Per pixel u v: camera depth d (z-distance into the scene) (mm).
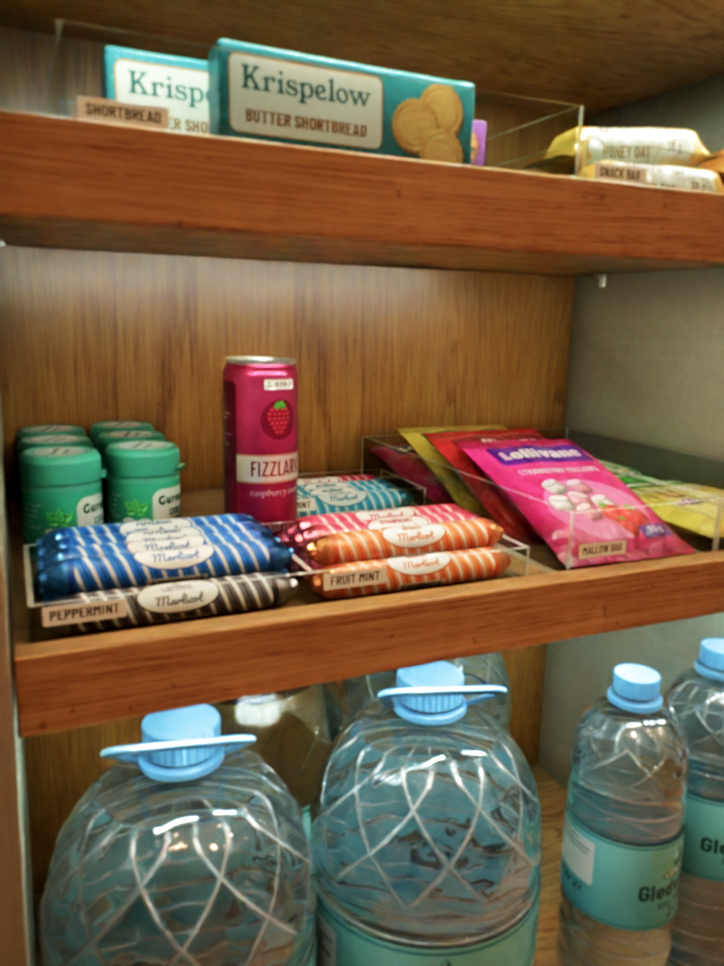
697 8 588
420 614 475
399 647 474
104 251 727
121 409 761
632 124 848
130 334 751
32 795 801
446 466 699
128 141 359
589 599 529
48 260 710
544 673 1051
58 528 501
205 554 463
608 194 471
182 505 741
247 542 478
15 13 633
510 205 445
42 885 824
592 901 643
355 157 403
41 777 801
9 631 420
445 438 732
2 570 369
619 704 631
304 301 814
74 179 353
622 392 884
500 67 731
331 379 844
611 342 896
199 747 480
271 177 388
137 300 748
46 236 593
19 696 388
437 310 879
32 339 717
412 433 784
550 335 948
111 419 759
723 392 760
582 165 491
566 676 1009
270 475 592
